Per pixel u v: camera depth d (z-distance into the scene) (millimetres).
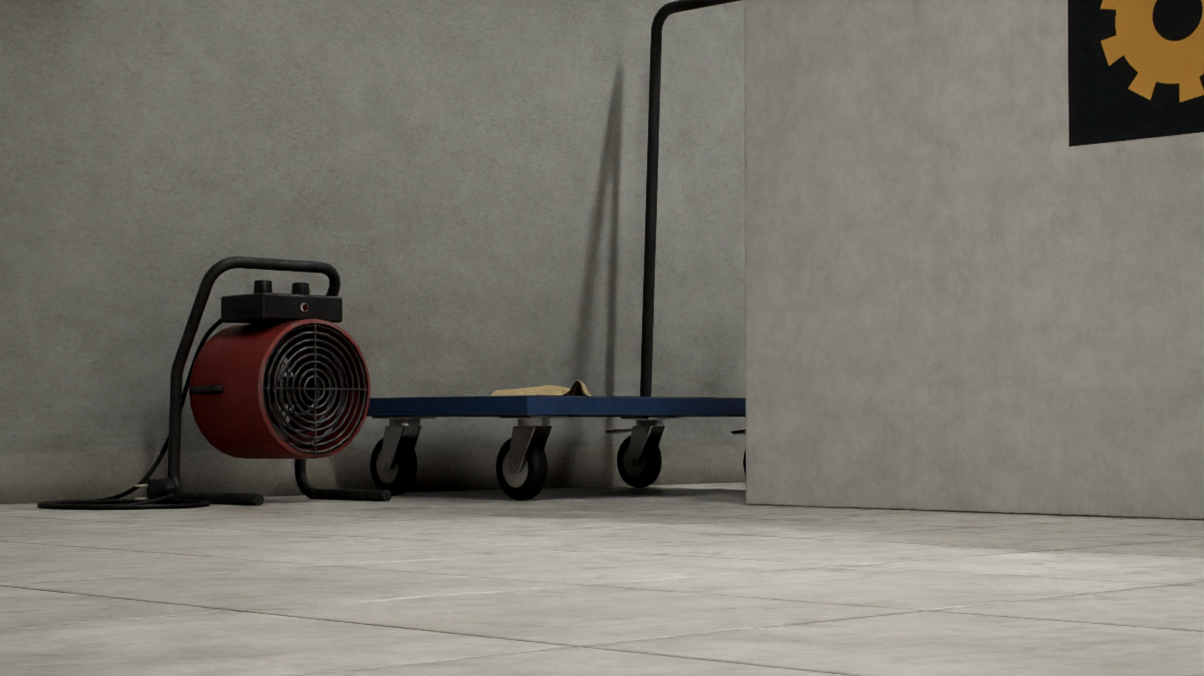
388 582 1560
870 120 2939
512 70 3867
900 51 2905
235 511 2850
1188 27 2595
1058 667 1010
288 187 3505
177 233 3350
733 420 4270
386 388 3641
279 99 3497
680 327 4167
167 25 3347
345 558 1842
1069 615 1286
